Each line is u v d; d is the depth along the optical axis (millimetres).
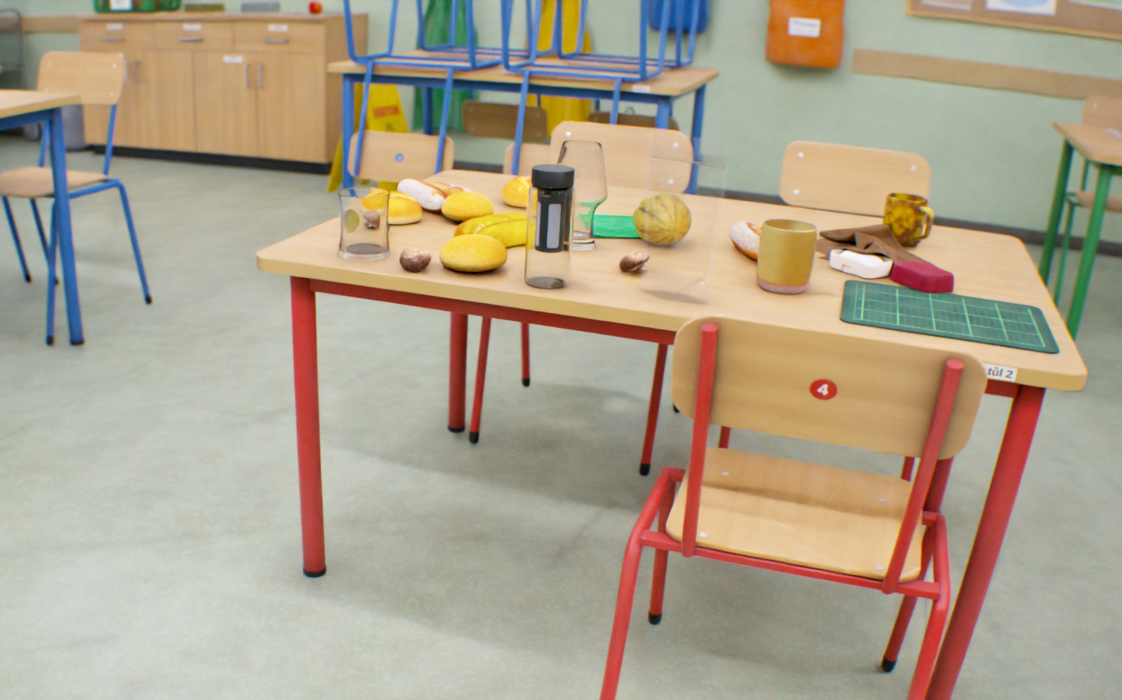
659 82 3139
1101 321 3341
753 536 1301
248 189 4911
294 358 1676
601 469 2259
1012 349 1267
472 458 2298
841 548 1272
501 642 1664
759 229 1667
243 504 2073
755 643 1661
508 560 1903
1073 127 3138
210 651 1613
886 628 1692
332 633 1675
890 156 2210
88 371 2713
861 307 1406
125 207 3062
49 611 1688
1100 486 2179
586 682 1567
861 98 4476
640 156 2362
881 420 1082
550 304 1425
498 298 1452
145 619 1685
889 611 1741
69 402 2518
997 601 1759
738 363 1109
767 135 4705
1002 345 1274
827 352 1059
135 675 1543
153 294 3353
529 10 3588
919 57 4304
